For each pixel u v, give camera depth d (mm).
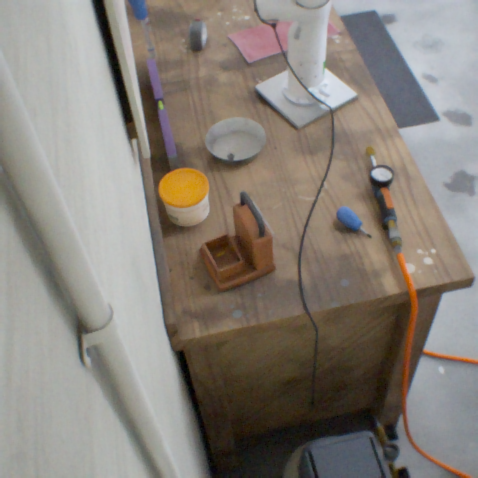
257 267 1342
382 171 1467
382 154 1567
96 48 959
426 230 1419
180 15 1978
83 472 343
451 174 2709
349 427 2077
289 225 1451
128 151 1207
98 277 532
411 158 1553
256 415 1877
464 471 1971
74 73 643
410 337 1422
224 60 1829
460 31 3296
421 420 2076
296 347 1597
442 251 1382
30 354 288
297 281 1359
